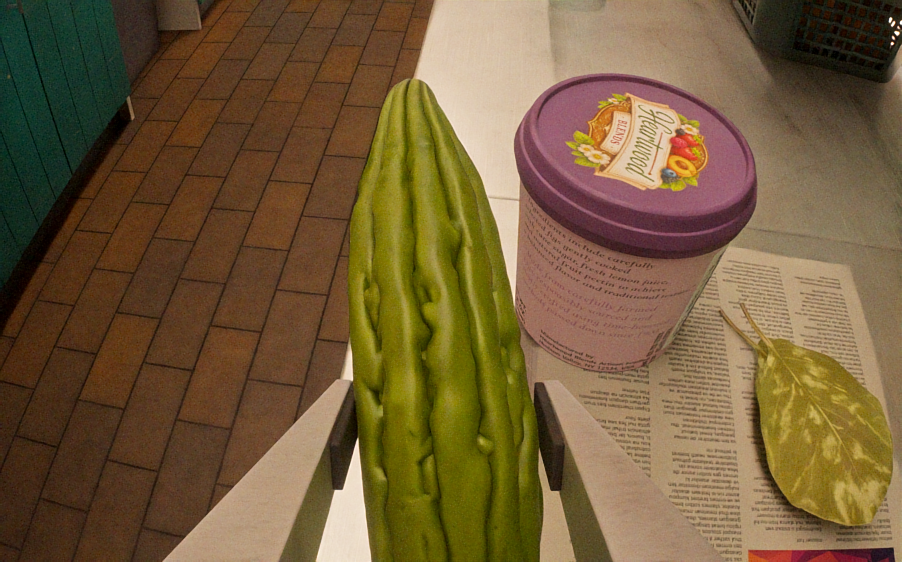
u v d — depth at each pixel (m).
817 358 0.337
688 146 0.300
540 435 0.142
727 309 0.382
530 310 0.353
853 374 0.351
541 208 0.293
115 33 1.805
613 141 0.299
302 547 0.097
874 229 0.438
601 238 0.277
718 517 0.296
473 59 0.555
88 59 1.686
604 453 0.115
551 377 0.350
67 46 1.567
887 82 0.597
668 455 0.319
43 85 1.495
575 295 0.314
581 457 0.114
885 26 0.536
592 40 0.589
